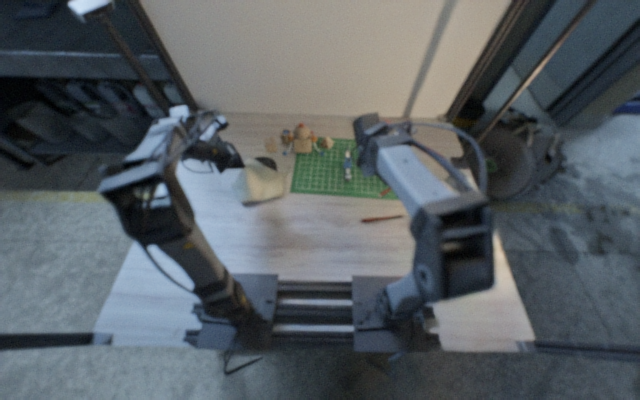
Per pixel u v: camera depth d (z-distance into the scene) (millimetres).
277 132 1017
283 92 982
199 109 1044
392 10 725
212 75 920
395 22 753
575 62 2070
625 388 1217
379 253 744
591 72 1986
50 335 497
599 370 1255
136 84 1942
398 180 355
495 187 1670
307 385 1196
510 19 722
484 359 1270
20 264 1480
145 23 740
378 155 418
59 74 1189
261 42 812
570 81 2109
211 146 616
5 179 1812
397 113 1068
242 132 1012
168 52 846
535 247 1612
